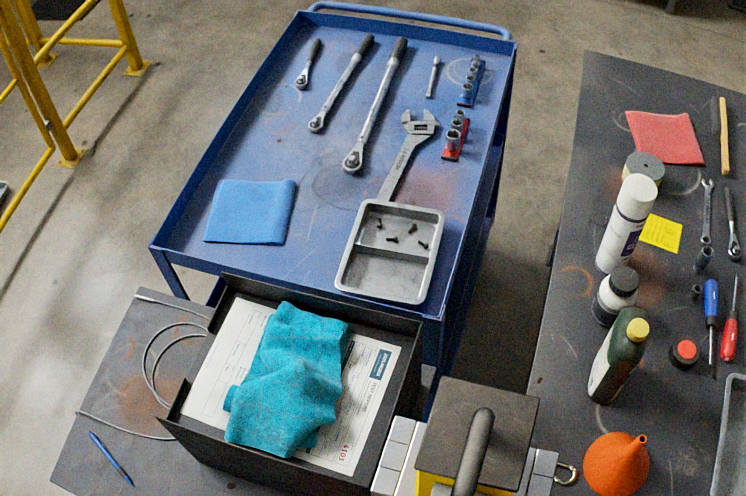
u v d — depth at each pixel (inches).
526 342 83.24
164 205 98.57
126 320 49.02
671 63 115.03
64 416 78.52
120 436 43.42
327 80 63.19
